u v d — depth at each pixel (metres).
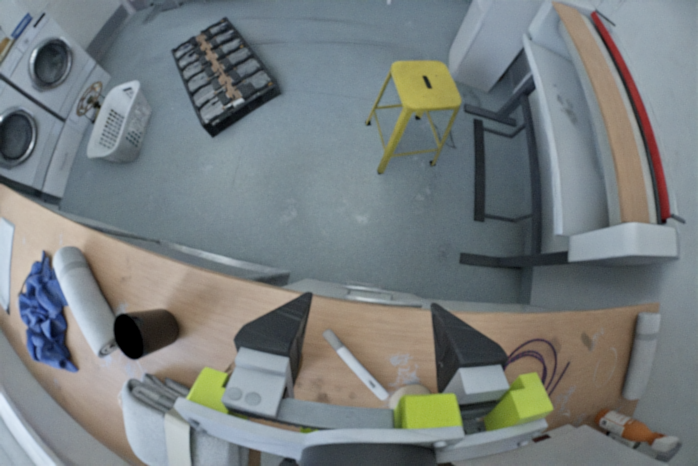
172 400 0.275
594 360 0.353
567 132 0.697
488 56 1.239
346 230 1.314
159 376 0.330
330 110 1.461
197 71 1.365
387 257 1.291
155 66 1.550
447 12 1.748
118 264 0.372
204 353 0.350
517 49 1.094
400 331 0.373
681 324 0.270
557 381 0.344
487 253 1.309
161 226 1.278
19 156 0.740
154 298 0.364
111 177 1.331
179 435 0.218
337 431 0.065
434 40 1.642
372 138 1.429
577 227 0.621
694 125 0.273
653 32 0.341
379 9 1.706
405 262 1.288
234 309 0.370
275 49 1.570
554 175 0.651
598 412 0.313
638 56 0.464
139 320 0.263
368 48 1.588
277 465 0.291
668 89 0.358
